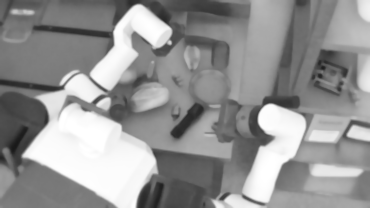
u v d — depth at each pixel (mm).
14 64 1924
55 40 1968
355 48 1299
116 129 1023
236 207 1263
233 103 1444
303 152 2033
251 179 1296
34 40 1971
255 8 1959
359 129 1954
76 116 1023
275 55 2227
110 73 1403
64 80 1386
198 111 1774
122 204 1045
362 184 2355
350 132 1998
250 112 1342
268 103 1340
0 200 1019
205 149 1751
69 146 1102
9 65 1922
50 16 2021
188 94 1847
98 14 2018
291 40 2025
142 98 1759
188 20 1970
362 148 2034
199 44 1943
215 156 1739
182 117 1807
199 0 1935
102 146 999
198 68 1895
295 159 2030
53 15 2023
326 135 1972
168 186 1053
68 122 1022
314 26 1243
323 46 1319
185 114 1812
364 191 2339
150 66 1891
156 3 1393
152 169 1115
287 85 2172
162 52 1583
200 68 1895
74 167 1073
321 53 1726
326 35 1307
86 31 1973
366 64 1540
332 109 1630
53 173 1062
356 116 1632
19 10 1508
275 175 1296
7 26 1483
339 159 2015
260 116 1289
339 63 1707
